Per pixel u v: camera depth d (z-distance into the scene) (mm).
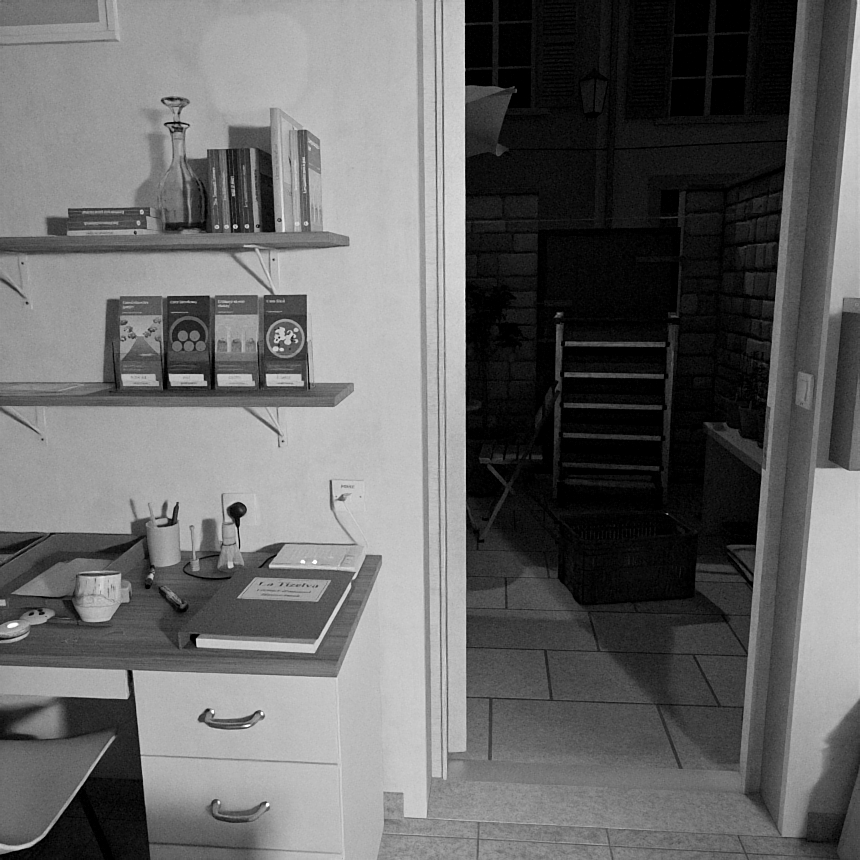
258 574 1682
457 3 1894
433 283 1939
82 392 1716
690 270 5009
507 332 4836
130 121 1758
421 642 1949
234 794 1466
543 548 4055
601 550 3319
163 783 1476
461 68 1925
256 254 1792
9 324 1880
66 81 1753
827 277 1714
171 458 1911
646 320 4327
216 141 1750
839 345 1713
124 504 1947
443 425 2000
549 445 5330
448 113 1943
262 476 1899
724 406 4922
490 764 2255
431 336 1966
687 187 4891
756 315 4335
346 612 1573
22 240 1605
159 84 1736
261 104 1725
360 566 1791
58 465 1942
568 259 5073
